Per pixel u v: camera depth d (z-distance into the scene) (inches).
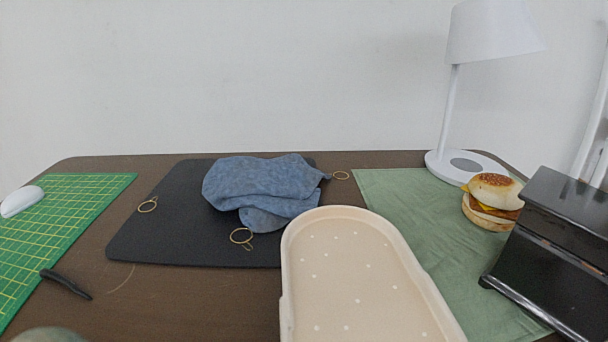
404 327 8.18
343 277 10.42
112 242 12.27
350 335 8.03
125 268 11.00
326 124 25.24
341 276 10.47
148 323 8.57
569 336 6.33
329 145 26.25
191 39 21.11
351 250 11.87
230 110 24.20
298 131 25.45
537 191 8.06
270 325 9.00
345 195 17.37
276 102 24.07
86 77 21.68
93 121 23.76
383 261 11.19
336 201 16.73
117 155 23.47
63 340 2.94
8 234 11.54
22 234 11.82
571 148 27.79
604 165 23.21
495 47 13.25
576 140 27.26
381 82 23.59
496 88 24.02
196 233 13.45
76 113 23.21
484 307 8.97
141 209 15.22
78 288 9.01
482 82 23.73
